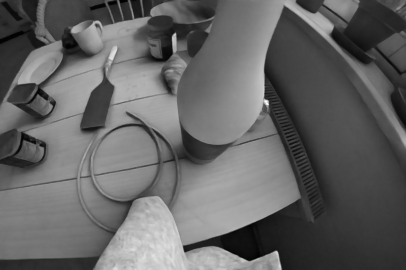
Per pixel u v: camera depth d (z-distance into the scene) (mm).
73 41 346
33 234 162
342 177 259
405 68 166
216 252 182
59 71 335
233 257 162
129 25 453
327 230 296
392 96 156
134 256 69
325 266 285
